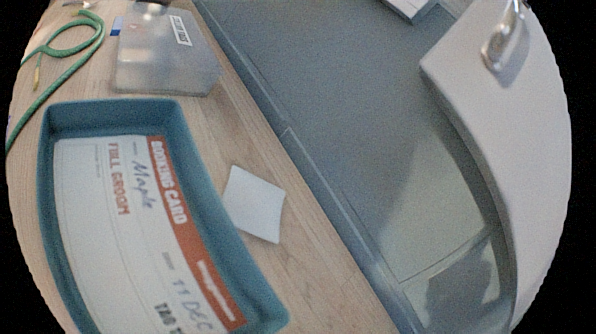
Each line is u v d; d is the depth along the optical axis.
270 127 0.282
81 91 0.125
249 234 0.170
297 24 0.258
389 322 0.185
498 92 0.080
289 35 0.267
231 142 0.222
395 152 0.202
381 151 0.210
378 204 0.214
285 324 0.100
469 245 0.151
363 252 0.224
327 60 0.238
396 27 0.185
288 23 0.266
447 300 0.155
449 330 0.140
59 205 0.068
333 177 0.244
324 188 0.251
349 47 0.221
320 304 0.161
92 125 0.114
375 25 0.199
